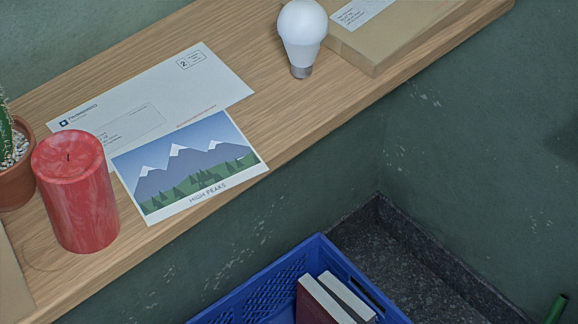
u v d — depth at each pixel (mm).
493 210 1620
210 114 1007
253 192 1546
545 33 1292
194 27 1108
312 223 1787
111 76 1052
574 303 1575
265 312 1773
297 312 1696
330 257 1714
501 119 1470
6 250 765
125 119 1004
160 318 1587
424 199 1786
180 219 919
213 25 1110
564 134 1371
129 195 933
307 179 1658
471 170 1609
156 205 926
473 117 1525
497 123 1483
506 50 1374
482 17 1126
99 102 1021
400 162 1784
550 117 1375
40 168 813
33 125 1001
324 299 1585
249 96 1031
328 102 1025
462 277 1804
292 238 1765
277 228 1693
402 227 1890
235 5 1135
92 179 813
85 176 805
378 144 1780
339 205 1825
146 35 1098
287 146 983
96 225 859
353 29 1069
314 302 1598
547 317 1563
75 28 1029
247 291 1652
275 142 985
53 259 885
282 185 1604
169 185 942
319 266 1781
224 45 1087
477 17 1121
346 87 1040
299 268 1846
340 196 1802
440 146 1646
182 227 929
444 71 1521
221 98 1025
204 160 965
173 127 996
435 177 1713
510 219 1594
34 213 922
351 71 1058
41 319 852
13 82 1013
